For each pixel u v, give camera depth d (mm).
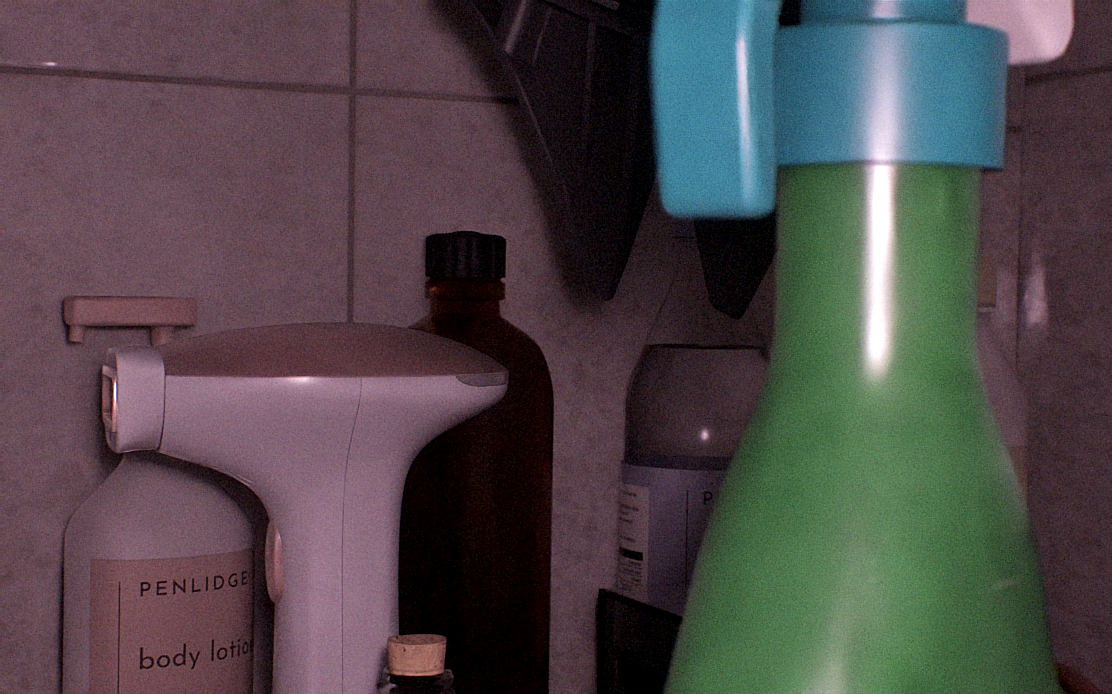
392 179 815
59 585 765
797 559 228
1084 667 904
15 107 751
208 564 683
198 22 779
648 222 865
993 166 238
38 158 755
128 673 669
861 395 234
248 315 792
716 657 228
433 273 712
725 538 237
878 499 228
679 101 212
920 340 235
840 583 225
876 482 229
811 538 228
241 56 787
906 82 231
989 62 236
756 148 209
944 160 232
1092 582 898
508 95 836
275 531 548
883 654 222
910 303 235
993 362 836
